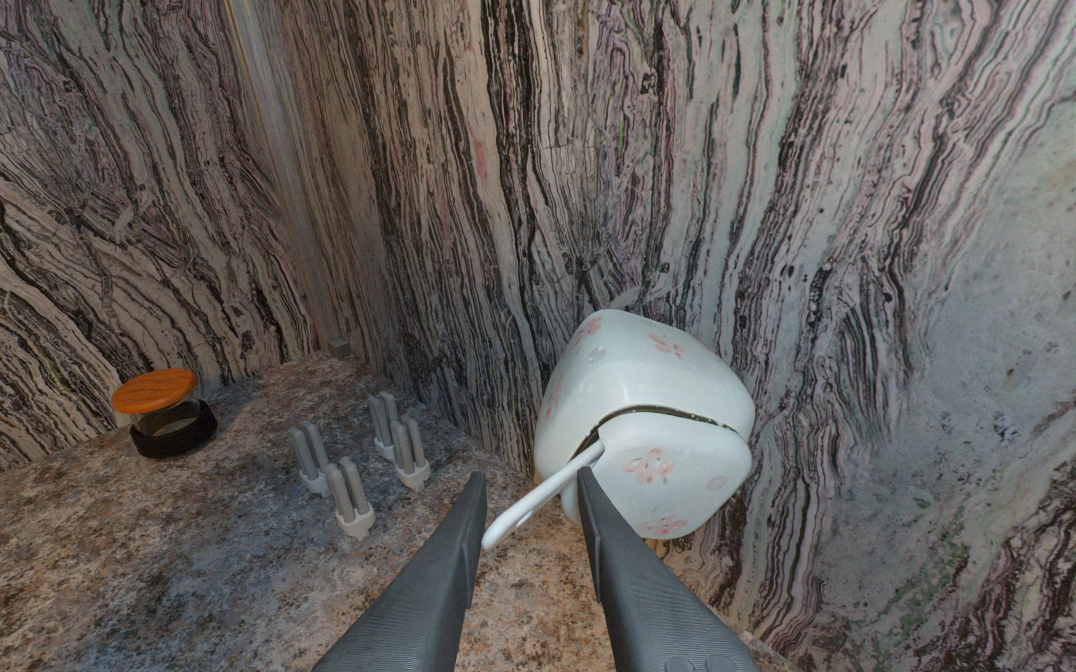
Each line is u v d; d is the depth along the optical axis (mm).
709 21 271
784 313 304
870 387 286
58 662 426
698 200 315
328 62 559
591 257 396
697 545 440
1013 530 263
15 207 559
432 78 447
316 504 575
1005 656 291
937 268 242
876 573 328
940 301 247
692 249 331
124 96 592
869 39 227
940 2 207
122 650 434
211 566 506
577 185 378
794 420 327
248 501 581
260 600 472
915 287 252
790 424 330
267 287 786
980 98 210
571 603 463
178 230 676
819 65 244
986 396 249
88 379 662
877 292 265
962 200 226
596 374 190
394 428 537
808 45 244
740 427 198
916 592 314
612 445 178
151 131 620
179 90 626
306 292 829
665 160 320
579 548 516
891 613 332
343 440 672
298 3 555
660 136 316
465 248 512
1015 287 225
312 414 724
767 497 367
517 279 472
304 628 448
